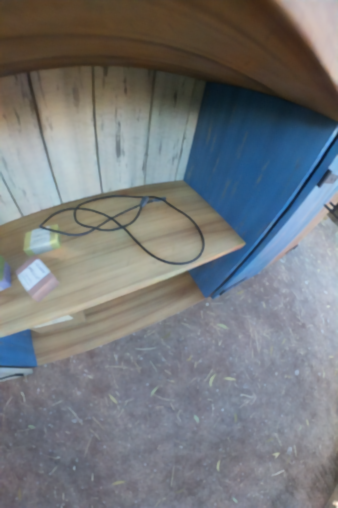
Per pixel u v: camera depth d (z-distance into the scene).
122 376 0.559
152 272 0.326
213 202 0.463
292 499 0.234
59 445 0.362
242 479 0.317
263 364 0.613
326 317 0.766
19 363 0.366
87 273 0.310
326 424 0.406
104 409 0.477
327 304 0.824
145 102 0.292
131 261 0.335
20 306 0.253
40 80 0.168
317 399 0.490
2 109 0.173
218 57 0.092
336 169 0.197
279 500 0.241
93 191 0.447
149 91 0.271
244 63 0.087
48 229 0.316
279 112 0.191
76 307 0.270
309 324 0.735
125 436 0.424
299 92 0.101
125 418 0.466
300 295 0.845
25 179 0.315
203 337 0.677
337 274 1.007
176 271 0.335
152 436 0.433
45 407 0.438
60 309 0.264
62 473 0.298
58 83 0.188
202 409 0.504
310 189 0.224
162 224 0.405
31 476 0.264
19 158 0.269
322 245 1.199
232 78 0.166
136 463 0.363
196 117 0.367
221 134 0.332
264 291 0.839
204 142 0.392
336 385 0.517
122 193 0.466
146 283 0.315
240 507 0.246
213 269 0.575
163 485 0.315
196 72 0.191
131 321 0.602
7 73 0.119
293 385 0.544
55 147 0.296
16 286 0.273
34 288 0.249
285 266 0.967
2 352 0.315
